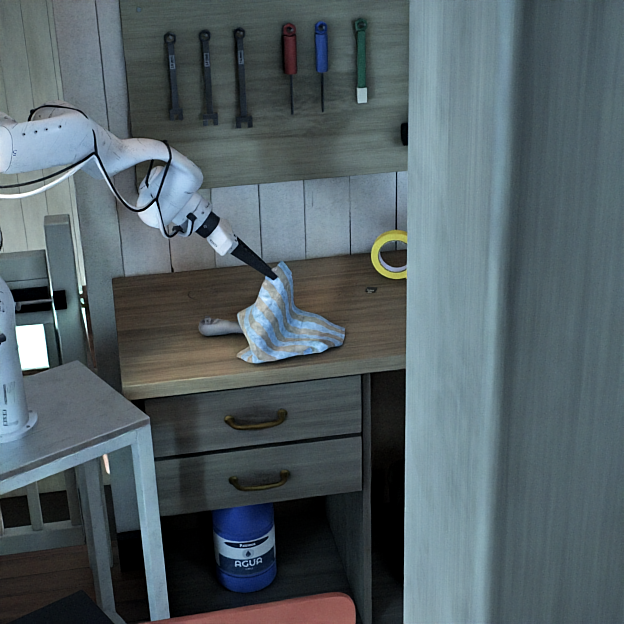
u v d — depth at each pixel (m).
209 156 2.769
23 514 7.551
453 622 0.438
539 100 0.328
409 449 0.478
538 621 0.413
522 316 0.358
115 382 3.000
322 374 2.469
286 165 2.815
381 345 2.522
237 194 2.843
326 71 2.699
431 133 0.396
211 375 2.424
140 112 2.693
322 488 2.613
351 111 2.787
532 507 0.390
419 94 0.406
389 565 3.048
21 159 1.993
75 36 2.611
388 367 2.492
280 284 2.462
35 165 2.015
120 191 2.784
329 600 1.146
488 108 0.335
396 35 2.728
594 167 0.341
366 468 2.637
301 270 2.867
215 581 3.006
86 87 2.664
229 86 2.706
